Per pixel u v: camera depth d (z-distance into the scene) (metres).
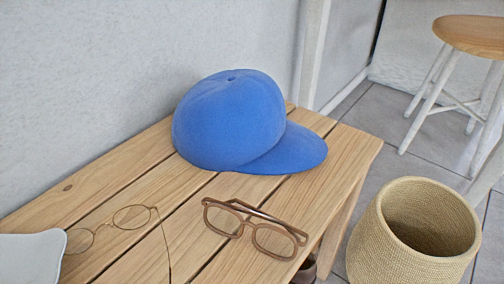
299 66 0.949
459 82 1.297
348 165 0.472
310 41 0.804
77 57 0.406
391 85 1.507
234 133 0.423
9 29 0.331
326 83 1.199
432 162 1.121
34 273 0.328
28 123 0.387
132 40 0.462
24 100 0.372
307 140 0.482
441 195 0.681
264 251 0.359
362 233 0.674
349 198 0.578
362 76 1.534
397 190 0.711
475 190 0.731
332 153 0.492
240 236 0.366
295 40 0.861
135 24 0.455
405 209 0.774
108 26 0.422
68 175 0.469
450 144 1.197
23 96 0.369
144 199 0.421
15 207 0.417
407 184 0.702
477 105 1.137
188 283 0.344
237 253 0.363
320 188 0.437
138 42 0.472
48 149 0.425
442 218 0.709
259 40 0.724
